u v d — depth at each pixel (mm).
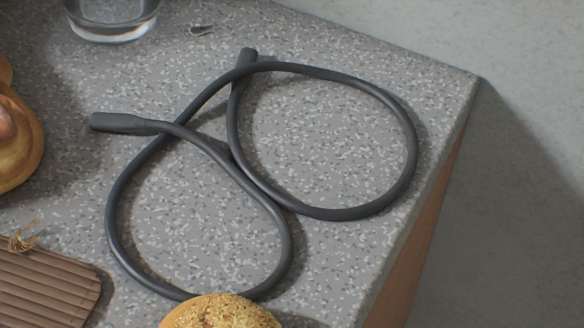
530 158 804
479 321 970
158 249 643
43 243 640
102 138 698
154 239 648
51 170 677
